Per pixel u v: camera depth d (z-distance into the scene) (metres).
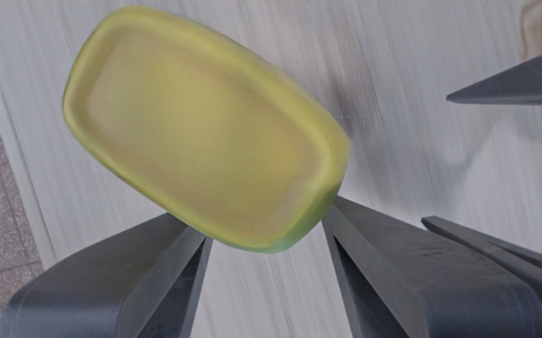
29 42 0.255
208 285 0.256
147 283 0.082
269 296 0.251
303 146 0.095
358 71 0.231
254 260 0.250
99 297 0.073
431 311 0.069
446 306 0.070
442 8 0.222
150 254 0.091
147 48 0.098
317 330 0.249
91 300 0.072
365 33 0.228
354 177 0.237
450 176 0.230
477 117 0.225
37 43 0.255
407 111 0.229
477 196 0.229
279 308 0.251
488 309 0.069
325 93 0.234
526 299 0.070
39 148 0.262
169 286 0.096
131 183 0.101
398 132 0.231
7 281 1.363
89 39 0.099
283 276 0.249
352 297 0.113
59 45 0.253
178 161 0.100
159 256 0.090
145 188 0.101
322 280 0.246
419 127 0.229
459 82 0.224
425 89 0.227
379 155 0.234
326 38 0.231
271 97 0.094
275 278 0.249
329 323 0.248
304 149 0.095
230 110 0.097
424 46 0.225
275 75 0.097
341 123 0.235
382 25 0.227
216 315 0.257
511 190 0.226
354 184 0.237
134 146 0.101
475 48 0.221
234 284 0.253
